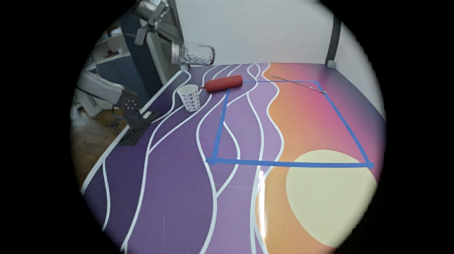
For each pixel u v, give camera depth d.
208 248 0.231
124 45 1.911
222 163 0.363
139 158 0.401
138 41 0.340
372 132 0.382
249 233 0.244
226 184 0.320
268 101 0.555
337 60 0.736
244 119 0.487
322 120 0.445
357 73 0.572
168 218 0.274
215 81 0.621
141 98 2.117
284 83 0.657
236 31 0.784
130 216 0.279
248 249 0.225
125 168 0.378
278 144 0.391
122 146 0.446
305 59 0.835
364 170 0.299
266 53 0.850
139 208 0.292
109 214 0.280
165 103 0.625
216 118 0.506
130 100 0.412
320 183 0.296
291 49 0.809
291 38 0.766
